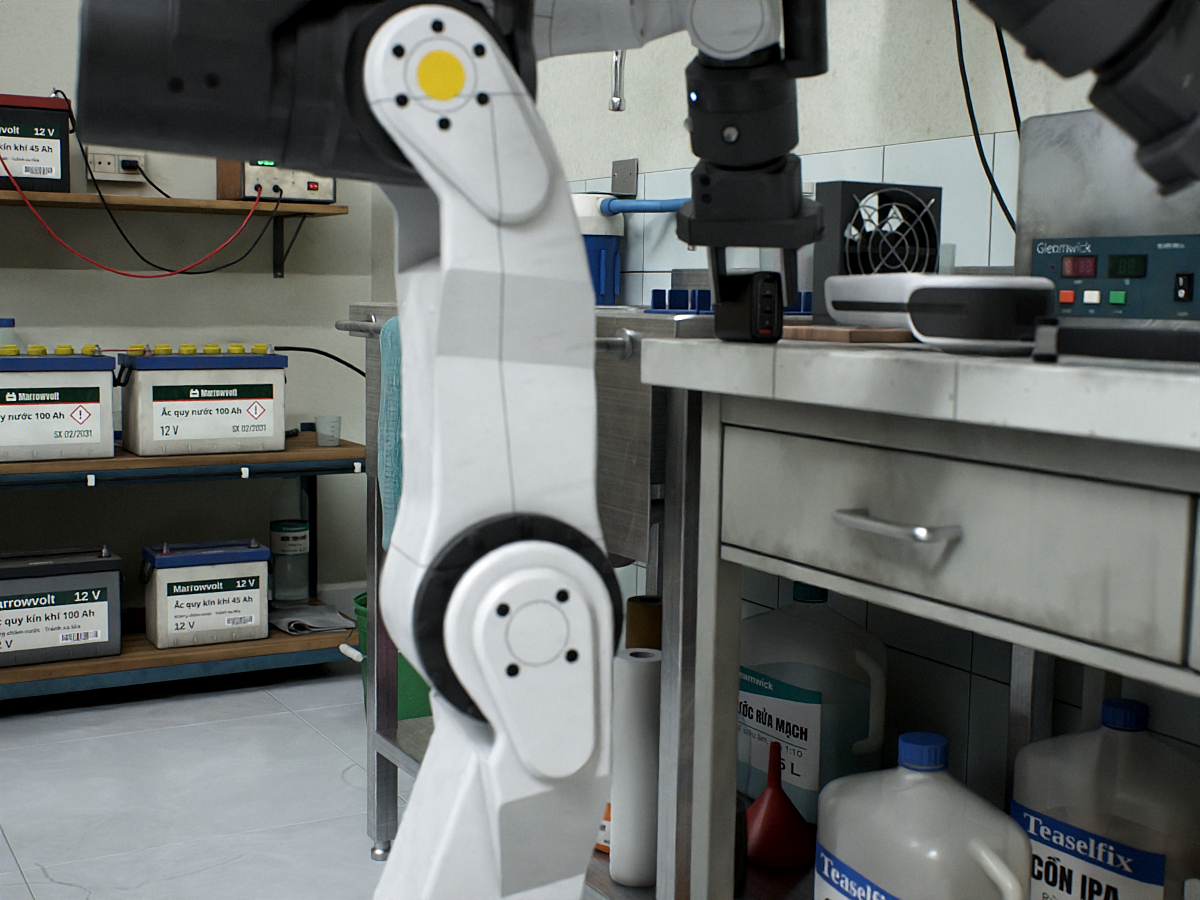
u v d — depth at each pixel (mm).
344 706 2973
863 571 1128
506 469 965
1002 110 1762
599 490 1517
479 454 958
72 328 3222
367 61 886
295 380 3486
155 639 3015
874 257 1354
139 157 3227
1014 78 1743
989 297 1038
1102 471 922
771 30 1114
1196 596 868
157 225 3291
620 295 2543
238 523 3452
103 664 2883
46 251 3179
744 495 1260
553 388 970
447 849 980
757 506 1244
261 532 3482
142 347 2988
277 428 3041
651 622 1856
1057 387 899
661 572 2367
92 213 3219
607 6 1131
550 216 930
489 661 926
